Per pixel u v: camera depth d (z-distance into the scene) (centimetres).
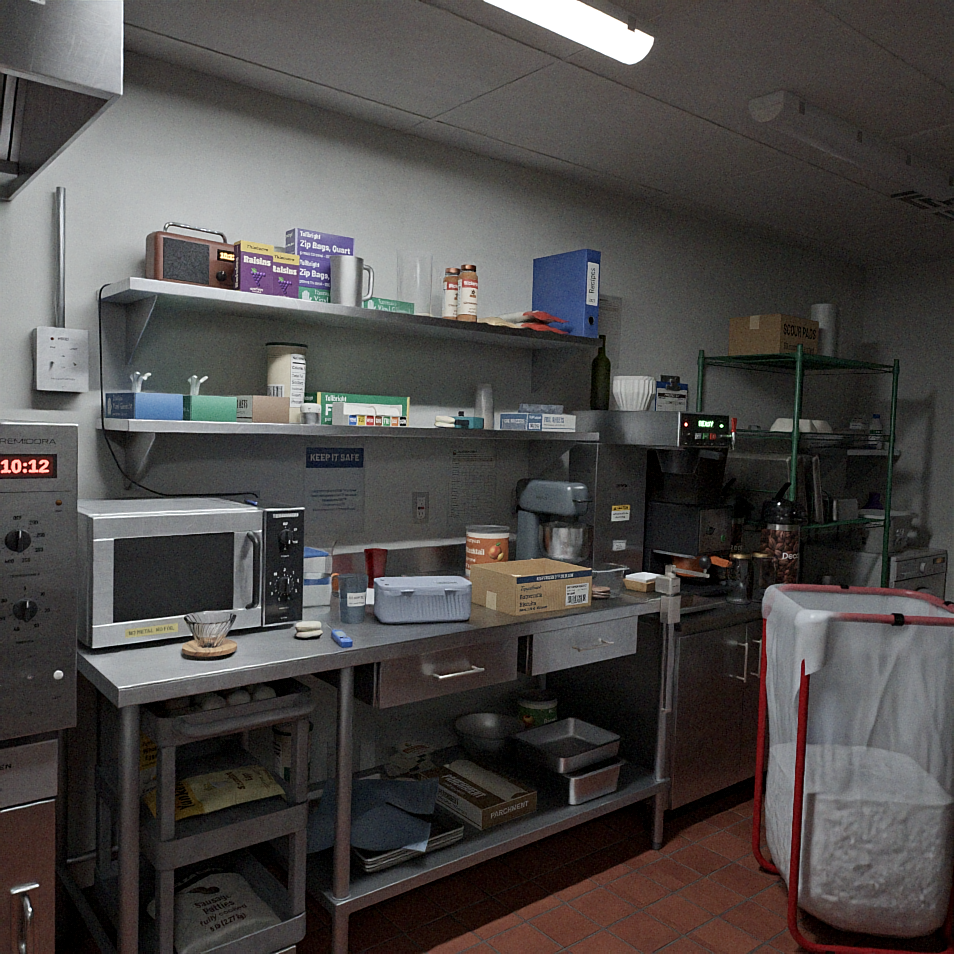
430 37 217.4
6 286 216.4
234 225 253.2
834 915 235.2
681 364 391.4
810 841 234.5
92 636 187.3
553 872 273.2
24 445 157.1
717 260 403.6
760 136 281.8
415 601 226.6
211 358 251.3
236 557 207.3
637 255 367.5
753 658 324.4
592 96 252.5
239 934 202.4
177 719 184.3
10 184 211.5
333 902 208.5
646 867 278.1
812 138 261.5
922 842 230.9
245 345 257.7
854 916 234.3
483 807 249.2
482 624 229.5
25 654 159.4
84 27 138.1
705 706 306.6
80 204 226.1
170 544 198.2
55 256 223.1
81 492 230.9
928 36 208.4
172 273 225.3
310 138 266.9
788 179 328.1
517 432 289.9
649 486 353.6
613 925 245.0
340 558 280.5
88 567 189.6
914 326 473.3
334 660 197.2
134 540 193.0
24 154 198.2
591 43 201.6
